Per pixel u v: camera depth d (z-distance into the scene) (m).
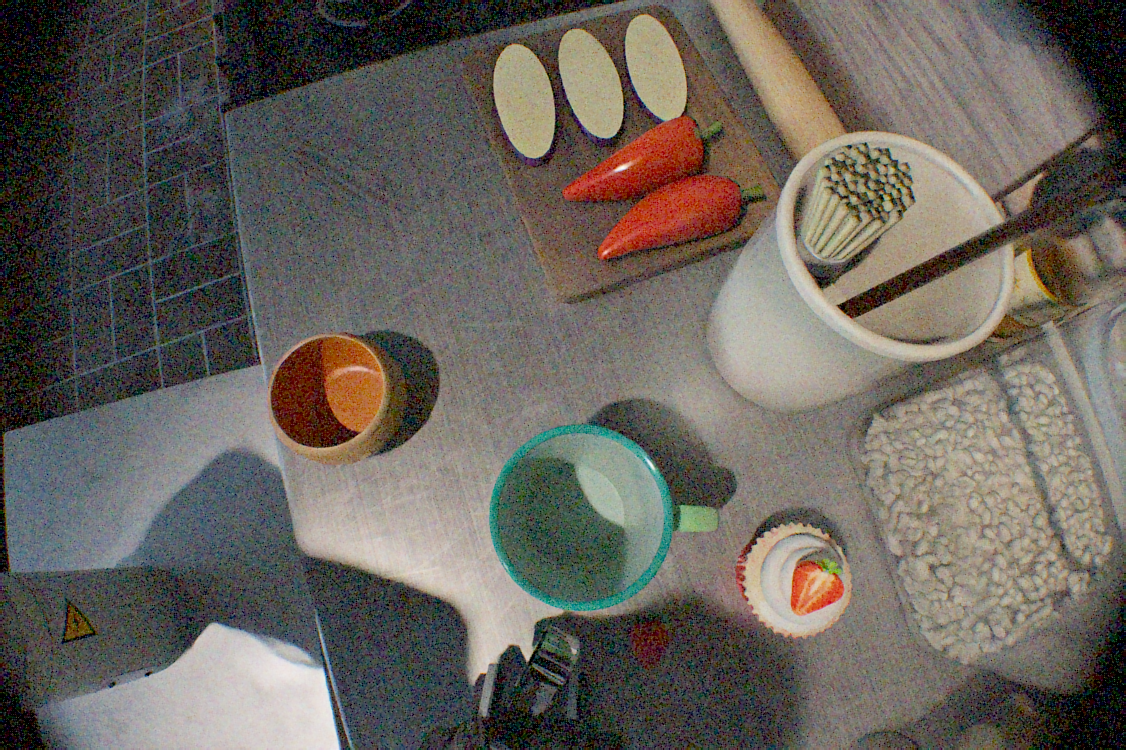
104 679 0.325
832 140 0.262
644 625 0.330
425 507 0.368
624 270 0.392
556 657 0.308
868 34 0.381
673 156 0.375
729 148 0.418
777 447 0.375
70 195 1.488
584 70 0.430
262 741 0.395
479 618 0.350
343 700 0.337
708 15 0.475
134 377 1.336
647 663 0.320
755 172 0.412
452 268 0.412
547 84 0.427
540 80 0.428
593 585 0.286
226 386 0.469
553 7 0.529
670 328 0.398
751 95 0.451
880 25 0.370
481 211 0.424
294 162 0.439
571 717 0.283
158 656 0.380
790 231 0.248
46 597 0.291
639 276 0.395
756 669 0.339
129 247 1.434
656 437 0.378
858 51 0.393
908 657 0.338
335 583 0.356
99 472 0.450
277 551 0.433
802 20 0.431
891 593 0.349
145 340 1.362
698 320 0.399
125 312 1.383
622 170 0.378
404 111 0.450
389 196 0.429
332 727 0.399
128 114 1.559
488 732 0.290
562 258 0.395
